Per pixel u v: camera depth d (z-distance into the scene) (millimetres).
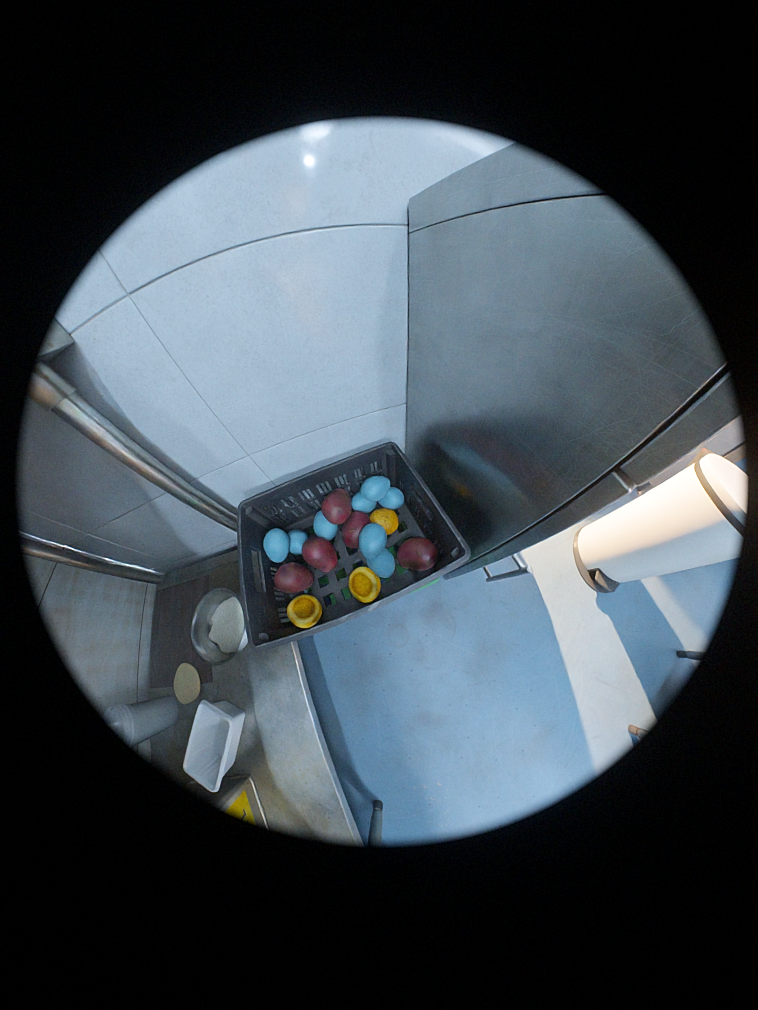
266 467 385
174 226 77
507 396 158
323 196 106
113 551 335
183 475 301
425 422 345
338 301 206
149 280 98
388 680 493
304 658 541
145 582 423
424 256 157
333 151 74
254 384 249
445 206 99
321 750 245
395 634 583
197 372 196
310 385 290
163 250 86
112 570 322
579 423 103
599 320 65
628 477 86
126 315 106
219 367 207
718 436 326
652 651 348
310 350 246
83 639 197
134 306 106
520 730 339
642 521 383
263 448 346
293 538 402
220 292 143
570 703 348
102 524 264
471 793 246
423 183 111
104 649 233
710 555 198
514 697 406
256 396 265
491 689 436
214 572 504
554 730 312
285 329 210
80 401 108
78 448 155
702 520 213
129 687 238
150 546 396
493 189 64
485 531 273
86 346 98
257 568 513
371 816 209
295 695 319
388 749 357
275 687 327
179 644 363
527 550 702
